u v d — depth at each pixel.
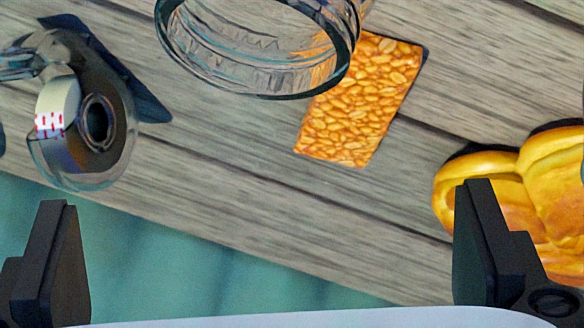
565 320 0.201
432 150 0.651
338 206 0.745
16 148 0.752
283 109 0.642
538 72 0.564
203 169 0.727
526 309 0.204
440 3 0.530
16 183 0.808
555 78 0.566
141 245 0.839
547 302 0.207
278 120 0.654
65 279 0.227
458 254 0.245
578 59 0.548
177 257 0.839
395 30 0.556
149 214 0.805
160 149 0.715
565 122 0.599
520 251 0.231
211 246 0.845
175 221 0.808
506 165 0.620
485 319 0.179
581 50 0.542
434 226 0.737
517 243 0.234
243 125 0.667
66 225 0.233
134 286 0.826
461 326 0.177
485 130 0.621
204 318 0.181
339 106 0.600
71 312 0.232
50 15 0.602
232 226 0.797
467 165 0.627
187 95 0.649
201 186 0.750
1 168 0.784
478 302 0.222
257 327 0.178
